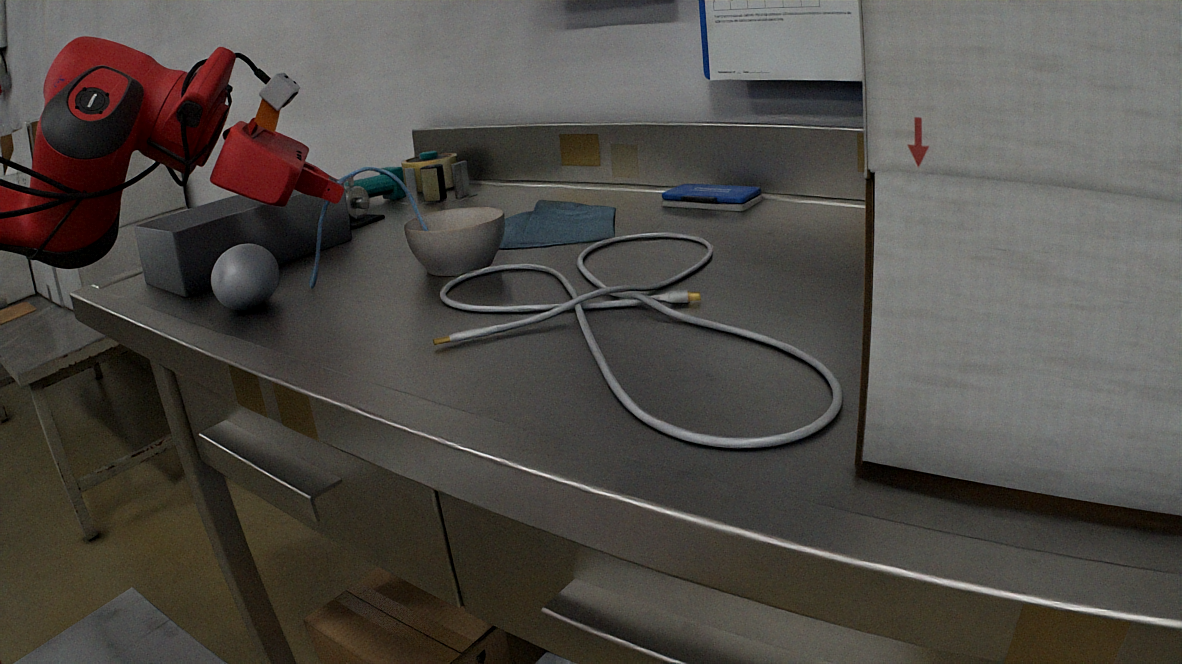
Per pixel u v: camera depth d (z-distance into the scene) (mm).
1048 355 286
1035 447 301
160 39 1854
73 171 498
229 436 654
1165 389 258
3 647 1176
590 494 361
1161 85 225
